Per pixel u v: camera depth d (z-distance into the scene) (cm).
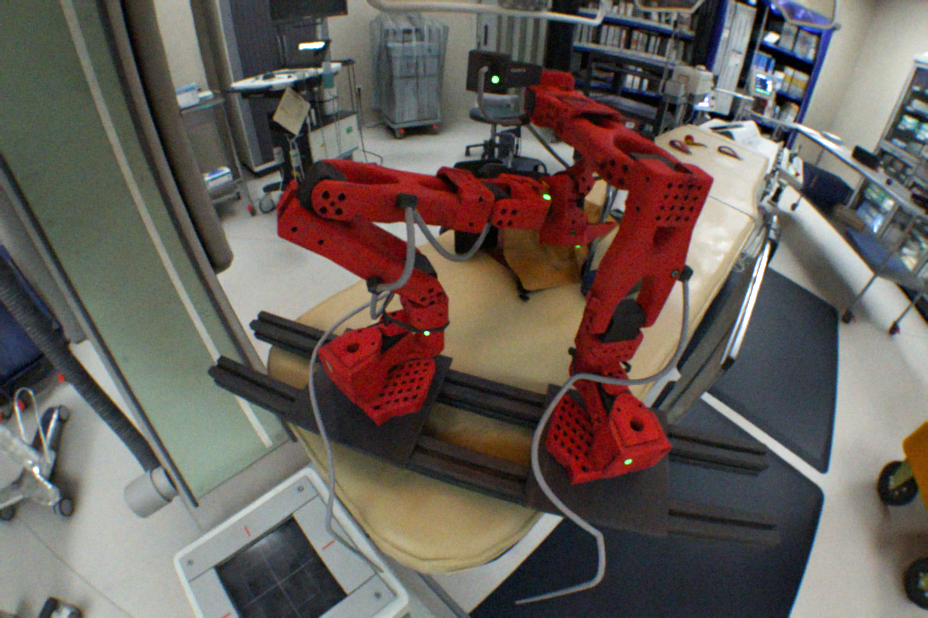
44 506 85.1
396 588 48.5
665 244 22.5
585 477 28.6
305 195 22.1
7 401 114.7
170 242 77.2
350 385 30.0
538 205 28.9
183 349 81.3
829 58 292.9
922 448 71.5
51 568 70.1
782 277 199.1
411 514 30.9
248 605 43.7
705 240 67.4
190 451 77.2
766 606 71.8
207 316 85.3
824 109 342.4
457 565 29.7
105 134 56.7
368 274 25.8
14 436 80.9
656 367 44.1
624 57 212.3
